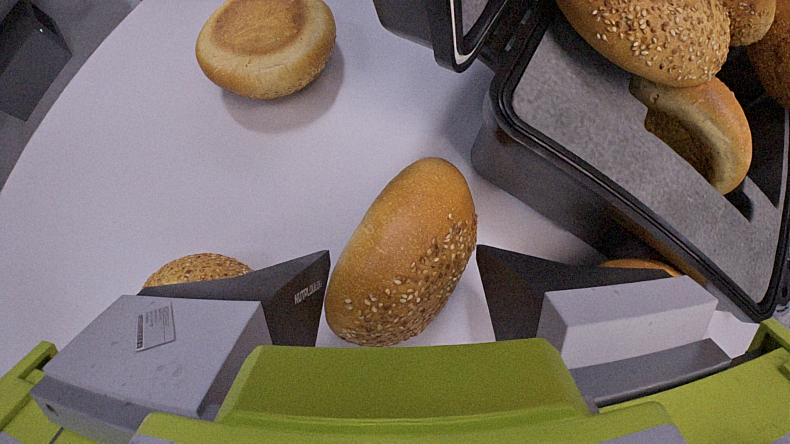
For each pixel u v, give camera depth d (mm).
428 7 69
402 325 103
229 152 174
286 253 166
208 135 176
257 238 168
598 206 107
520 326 73
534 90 107
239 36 144
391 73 178
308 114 176
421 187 99
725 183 101
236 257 167
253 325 58
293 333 79
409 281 95
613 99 106
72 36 875
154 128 179
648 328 50
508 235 164
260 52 140
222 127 177
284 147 174
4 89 676
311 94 177
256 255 167
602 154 104
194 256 142
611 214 105
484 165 148
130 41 190
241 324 55
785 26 73
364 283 94
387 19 87
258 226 168
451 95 175
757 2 69
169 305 60
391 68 178
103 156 178
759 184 116
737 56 125
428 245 96
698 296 51
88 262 169
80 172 177
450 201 101
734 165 92
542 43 110
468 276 162
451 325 160
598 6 83
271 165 173
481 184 168
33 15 699
